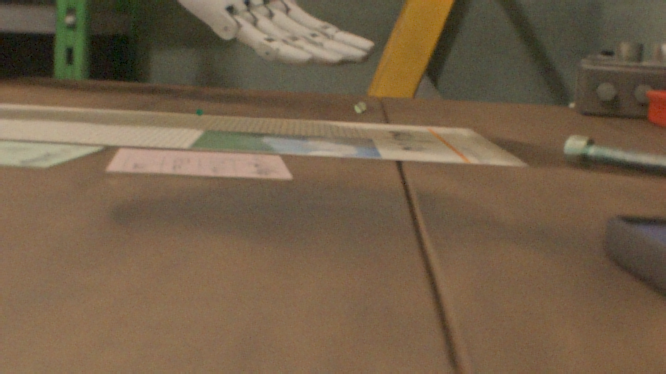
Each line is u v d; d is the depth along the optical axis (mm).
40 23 1933
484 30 2381
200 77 2399
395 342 284
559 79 2386
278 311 309
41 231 405
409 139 831
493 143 842
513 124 1044
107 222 430
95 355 259
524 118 1133
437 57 2387
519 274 375
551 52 2382
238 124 881
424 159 704
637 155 694
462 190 573
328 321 301
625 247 386
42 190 500
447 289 348
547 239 444
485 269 380
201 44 2393
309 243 409
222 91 1317
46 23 1933
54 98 1062
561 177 652
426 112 1144
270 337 282
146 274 345
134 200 486
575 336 299
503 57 2385
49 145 661
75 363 253
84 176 551
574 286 361
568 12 2375
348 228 445
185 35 2392
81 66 1935
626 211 531
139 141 719
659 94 1099
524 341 291
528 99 2391
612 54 1288
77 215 441
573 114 1239
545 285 360
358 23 2384
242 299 320
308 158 679
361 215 478
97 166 591
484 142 839
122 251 377
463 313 318
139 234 409
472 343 287
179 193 512
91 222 428
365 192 548
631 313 328
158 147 695
